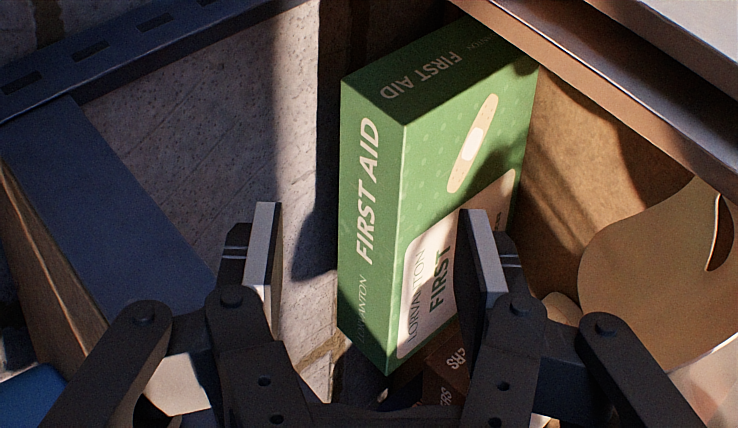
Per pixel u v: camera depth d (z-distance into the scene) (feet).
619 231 1.628
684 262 1.471
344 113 1.640
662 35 0.709
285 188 1.899
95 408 0.443
